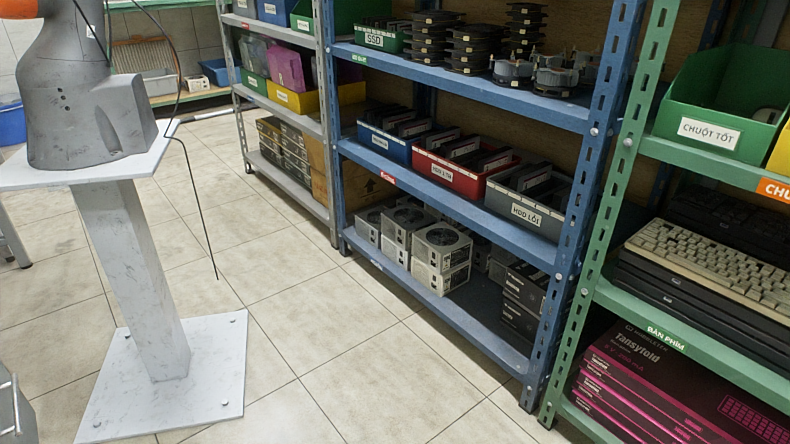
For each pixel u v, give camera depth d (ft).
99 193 3.245
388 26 4.405
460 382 4.407
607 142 2.742
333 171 5.706
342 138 5.590
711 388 3.096
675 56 3.547
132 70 11.158
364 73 7.024
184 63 12.024
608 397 3.415
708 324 2.683
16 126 9.547
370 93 7.073
